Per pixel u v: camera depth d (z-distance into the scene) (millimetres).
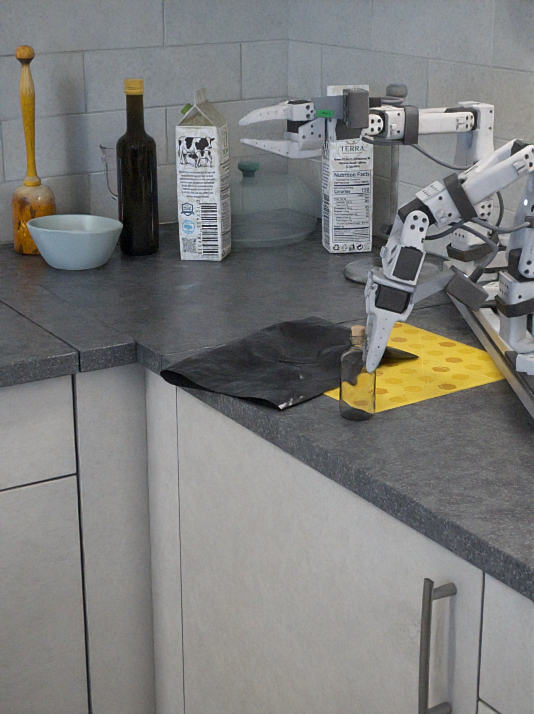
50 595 1804
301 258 2160
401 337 1749
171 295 1951
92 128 2292
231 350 1645
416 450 1379
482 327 1736
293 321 1728
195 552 1737
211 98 2395
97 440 1773
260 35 2412
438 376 1600
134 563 1856
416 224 1400
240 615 1655
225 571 1671
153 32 2303
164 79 2337
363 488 1332
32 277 2053
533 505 1249
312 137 1574
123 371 1766
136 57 2299
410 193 2202
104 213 2346
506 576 1159
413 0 2113
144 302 1916
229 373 1601
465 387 1562
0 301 1932
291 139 1592
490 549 1172
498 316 1723
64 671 1848
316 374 1602
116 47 2276
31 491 1747
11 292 1971
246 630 1648
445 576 1269
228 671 1711
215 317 1843
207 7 2343
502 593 1199
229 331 1780
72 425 1752
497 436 1416
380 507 1311
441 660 1298
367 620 1402
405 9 2134
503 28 1946
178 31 2327
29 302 1919
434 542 1276
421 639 1263
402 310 1422
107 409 1769
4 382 1660
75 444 1772
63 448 1755
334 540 1433
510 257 1459
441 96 2092
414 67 2139
